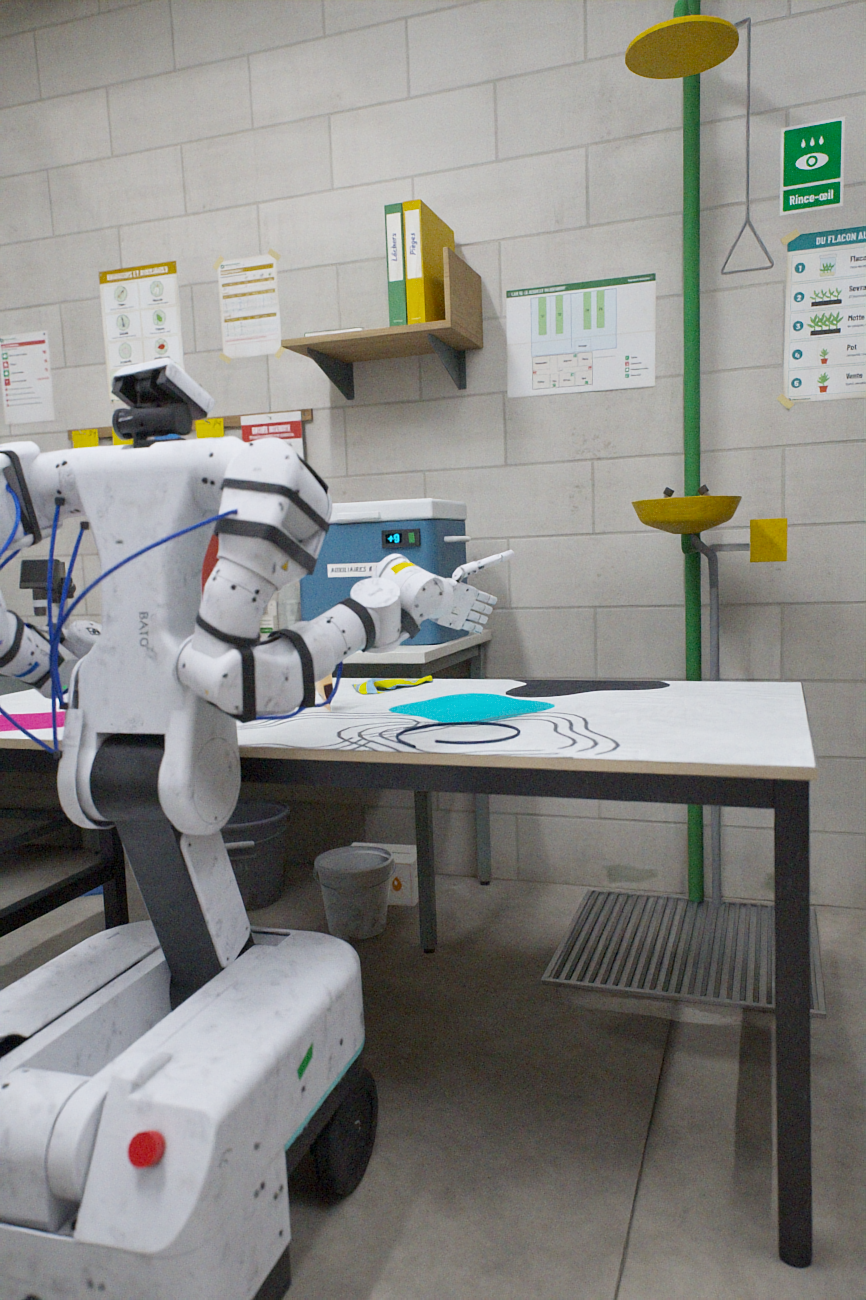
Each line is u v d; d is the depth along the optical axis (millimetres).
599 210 2635
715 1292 1327
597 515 2733
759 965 2287
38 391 3300
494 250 2740
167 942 1528
